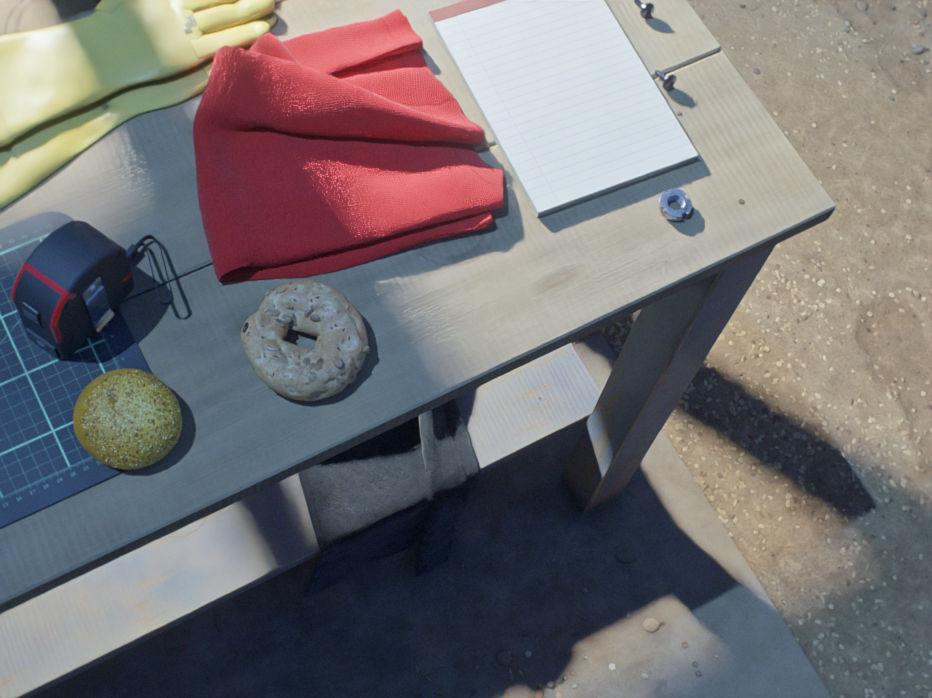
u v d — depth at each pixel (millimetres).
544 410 1591
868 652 1719
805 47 2120
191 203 1039
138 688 1594
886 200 2015
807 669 1696
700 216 1086
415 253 1043
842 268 1956
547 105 1104
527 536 1728
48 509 926
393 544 1645
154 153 1054
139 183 1041
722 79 1146
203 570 1466
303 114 1050
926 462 1841
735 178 1105
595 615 1695
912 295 1951
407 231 1036
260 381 984
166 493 941
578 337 1048
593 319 1036
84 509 929
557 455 1779
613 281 1052
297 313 987
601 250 1062
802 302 1925
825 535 1780
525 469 1766
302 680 1620
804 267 1950
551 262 1053
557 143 1089
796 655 1702
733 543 1756
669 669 1677
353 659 1638
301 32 1118
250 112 1044
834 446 1836
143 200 1035
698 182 1099
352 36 1112
